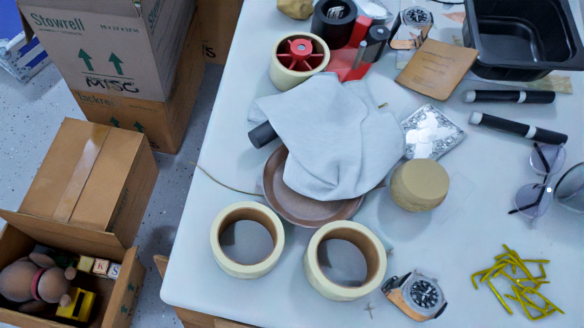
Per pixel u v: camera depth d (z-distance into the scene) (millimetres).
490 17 700
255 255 559
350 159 551
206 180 611
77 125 1237
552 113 629
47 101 1614
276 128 590
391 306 522
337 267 546
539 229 554
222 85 686
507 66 596
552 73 657
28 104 1613
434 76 637
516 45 683
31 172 1481
